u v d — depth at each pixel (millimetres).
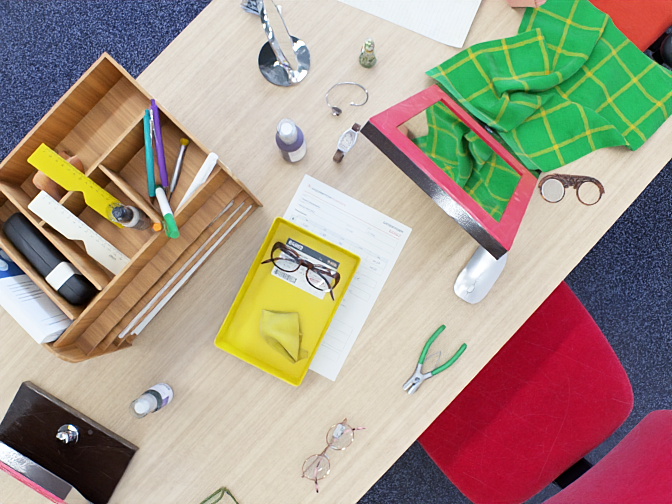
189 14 1787
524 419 1297
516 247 1034
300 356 1016
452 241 1034
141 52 1782
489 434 1293
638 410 1750
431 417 1023
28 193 843
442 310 1030
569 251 1034
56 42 1783
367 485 1019
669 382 1754
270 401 1023
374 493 1739
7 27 1784
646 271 1765
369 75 1043
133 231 842
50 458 996
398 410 1023
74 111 817
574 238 1035
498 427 1295
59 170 747
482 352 1027
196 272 1030
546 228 1035
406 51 1045
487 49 1045
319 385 1024
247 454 1020
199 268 1020
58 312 795
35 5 1787
